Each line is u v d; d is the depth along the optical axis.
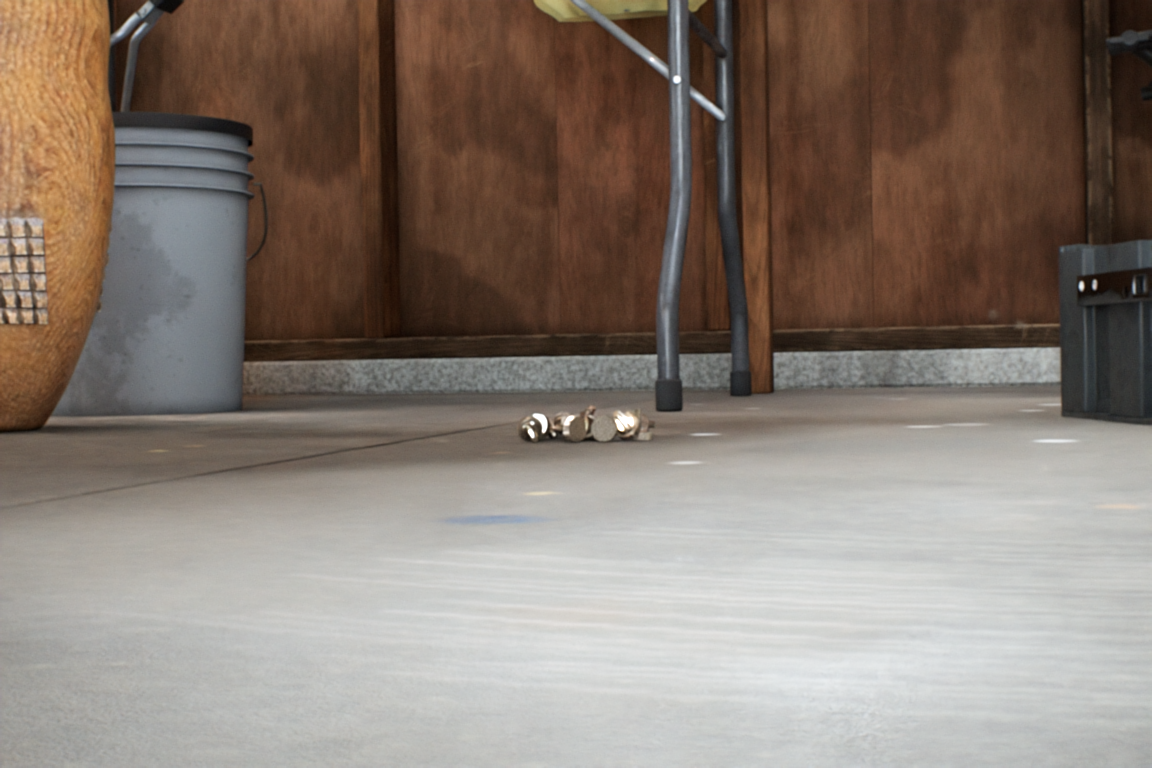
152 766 0.277
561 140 2.872
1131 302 1.335
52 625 0.426
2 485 0.907
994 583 0.470
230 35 3.029
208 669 0.363
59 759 0.283
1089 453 1.003
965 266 2.701
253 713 0.317
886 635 0.389
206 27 3.041
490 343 2.820
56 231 1.544
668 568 0.516
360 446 1.232
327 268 2.989
